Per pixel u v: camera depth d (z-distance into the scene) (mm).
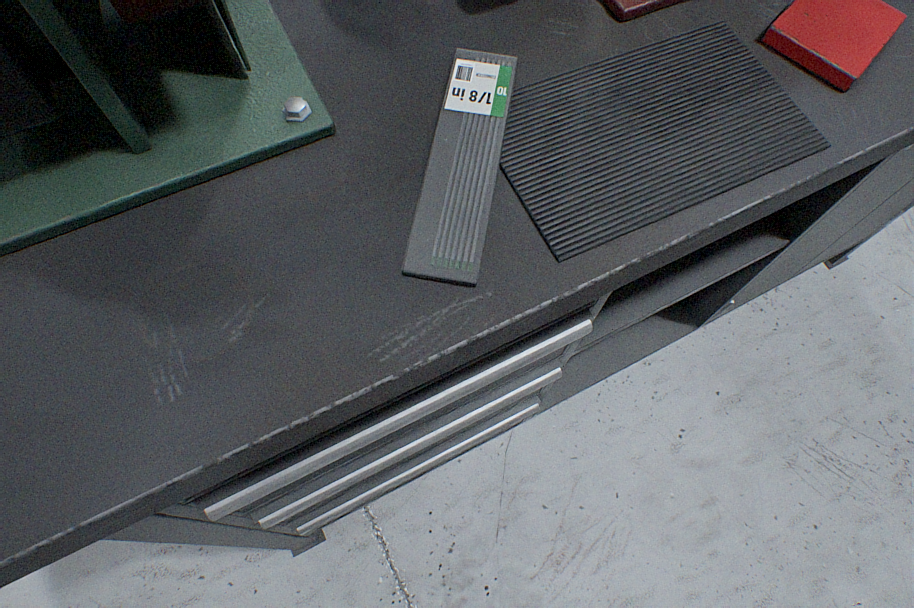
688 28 467
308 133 386
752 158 414
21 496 295
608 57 443
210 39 410
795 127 429
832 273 1427
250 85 396
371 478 812
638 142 412
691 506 1180
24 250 349
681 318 1182
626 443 1222
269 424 319
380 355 339
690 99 433
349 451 517
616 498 1175
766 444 1243
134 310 339
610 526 1153
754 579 1132
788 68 458
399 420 524
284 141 381
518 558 1117
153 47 404
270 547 897
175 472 305
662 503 1178
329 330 343
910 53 476
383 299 353
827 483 1218
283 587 1067
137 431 312
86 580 1046
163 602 1042
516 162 397
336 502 809
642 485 1189
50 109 320
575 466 1195
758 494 1199
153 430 313
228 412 320
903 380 1326
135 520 324
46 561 309
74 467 302
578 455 1205
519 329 376
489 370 548
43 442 306
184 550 1078
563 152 404
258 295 349
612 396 1260
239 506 492
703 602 1109
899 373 1332
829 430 1265
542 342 563
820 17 461
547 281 366
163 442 311
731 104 434
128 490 300
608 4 466
